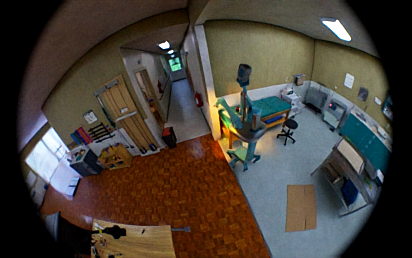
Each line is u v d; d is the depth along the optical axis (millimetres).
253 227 1096
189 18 1305
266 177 1725
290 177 1548
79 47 690
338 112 1615
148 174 2247
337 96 1750
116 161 2259
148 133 2453
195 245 1012
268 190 1518
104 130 2094
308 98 2779
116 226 721
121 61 1439
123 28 1087
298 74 2469
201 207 1550
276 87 2582
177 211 1527
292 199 1216
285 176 1604
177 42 3328
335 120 1775
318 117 2505
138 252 510
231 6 849
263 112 2166
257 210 1304
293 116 2755
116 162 2392
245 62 2034
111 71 1466
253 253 746
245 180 1799
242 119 1579
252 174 1858
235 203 1502
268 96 2703
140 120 2205
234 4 785
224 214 1387
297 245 560
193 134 3128
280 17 988
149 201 1701
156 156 2680
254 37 1707
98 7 308
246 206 1412
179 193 1817
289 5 512
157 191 1882
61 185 1647
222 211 1436
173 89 7322
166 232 758
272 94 2694
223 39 1672
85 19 321
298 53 2029
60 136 1563
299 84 2457
